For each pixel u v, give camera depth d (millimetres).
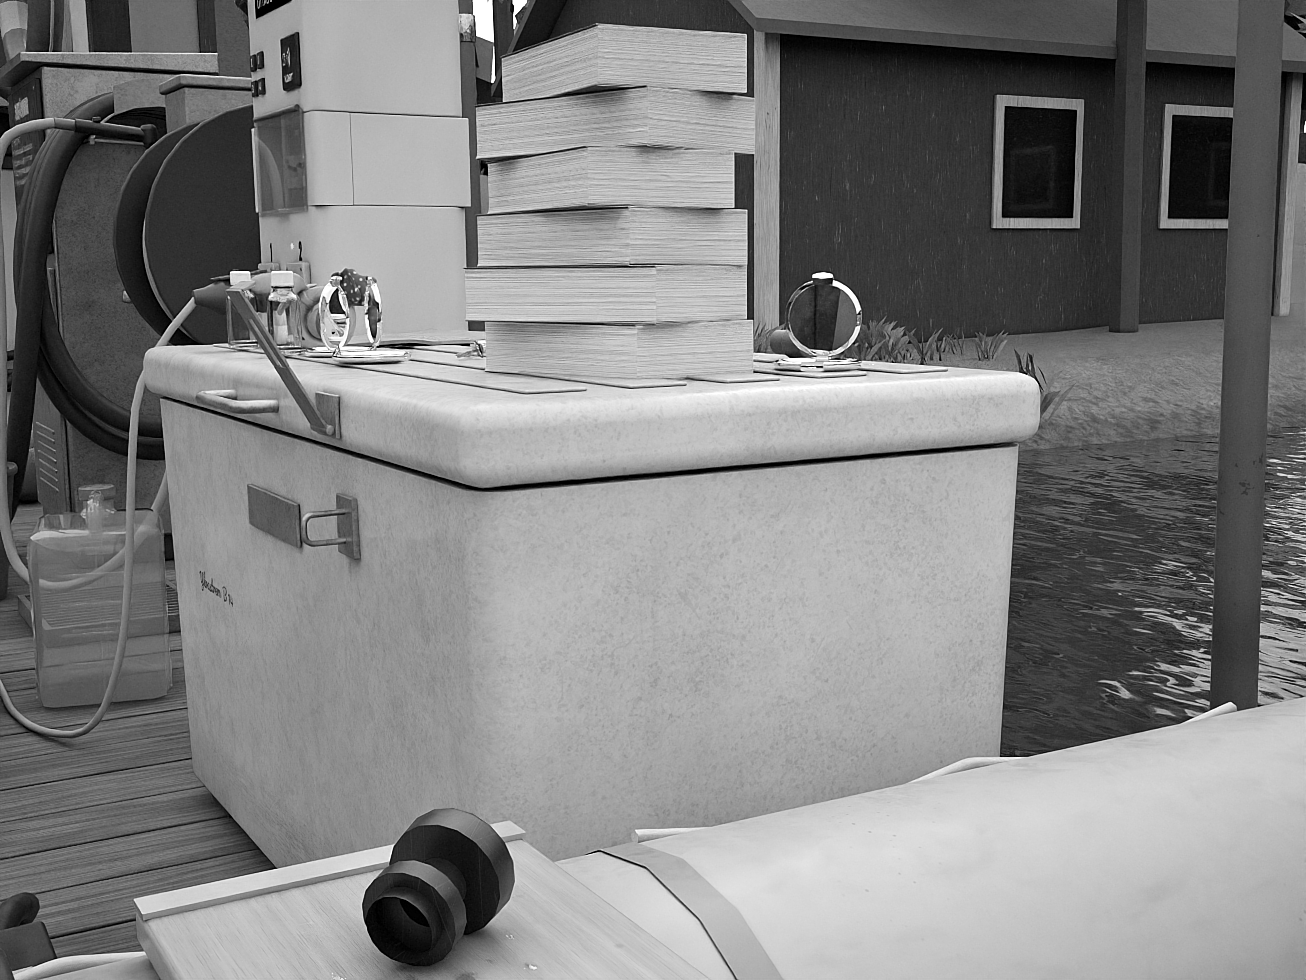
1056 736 3611
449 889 636
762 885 786
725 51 1208
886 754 1241
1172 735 1026
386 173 2067
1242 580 2528
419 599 1144
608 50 1163
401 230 2087
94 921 1558
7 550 2867
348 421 1207
